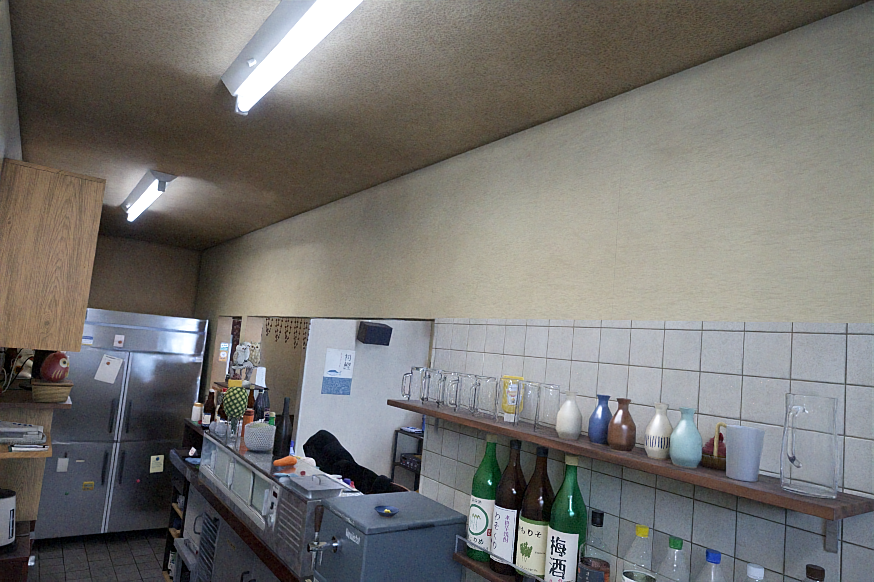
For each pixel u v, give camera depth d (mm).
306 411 6235
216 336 5125
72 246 2180
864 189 1165
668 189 1538
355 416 6580
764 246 1313
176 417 4944
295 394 7779
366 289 2883
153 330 4858
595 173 1754
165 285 5789
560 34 1432
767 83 1356
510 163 2091
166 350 4914
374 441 6717
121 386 4705
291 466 2703
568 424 1515
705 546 1333
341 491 2337
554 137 1922
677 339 1459
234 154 2648
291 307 3698
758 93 1371
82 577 4030
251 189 3263
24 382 3042
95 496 4579
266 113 2122
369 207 2975
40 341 2114
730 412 1326
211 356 5158
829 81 1245
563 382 1750
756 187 1345
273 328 7622
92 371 4588
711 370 1376
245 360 4206
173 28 1577
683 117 1529
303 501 2183
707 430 1365
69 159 2993
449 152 2354
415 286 2510
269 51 1571
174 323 4956
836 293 1181
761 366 1284
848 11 1232
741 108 1400
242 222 4267
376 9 1399
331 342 6427
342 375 6494
